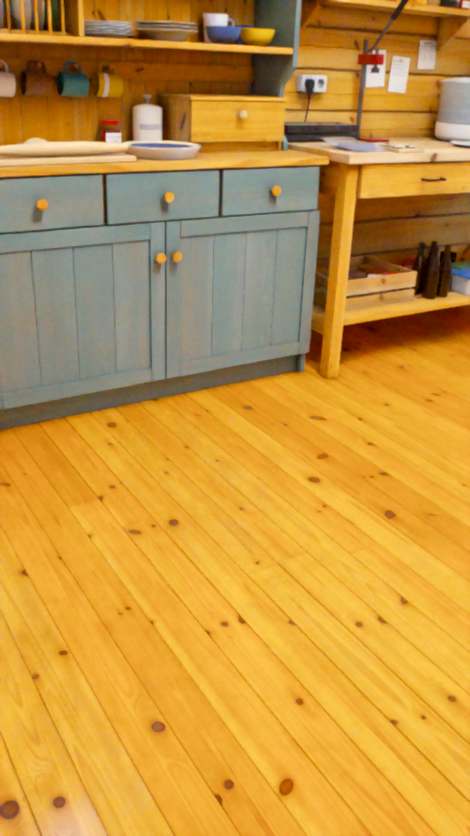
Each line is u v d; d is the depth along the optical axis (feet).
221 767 4.353
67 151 7.384
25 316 7.720
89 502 6.942
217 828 3.994
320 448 8.104
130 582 5.893
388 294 10.384
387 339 11.503
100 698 4.799
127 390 8.887
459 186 9.748
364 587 5.944
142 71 8.788
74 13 7.501
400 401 9.347
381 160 8.862
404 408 9.153
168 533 6.530
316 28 9.925
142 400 9.053
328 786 4.258
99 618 5.497
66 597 5.699
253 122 8.908
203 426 8.494
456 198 12.483
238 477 7.471
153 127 8.763
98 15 8.334
